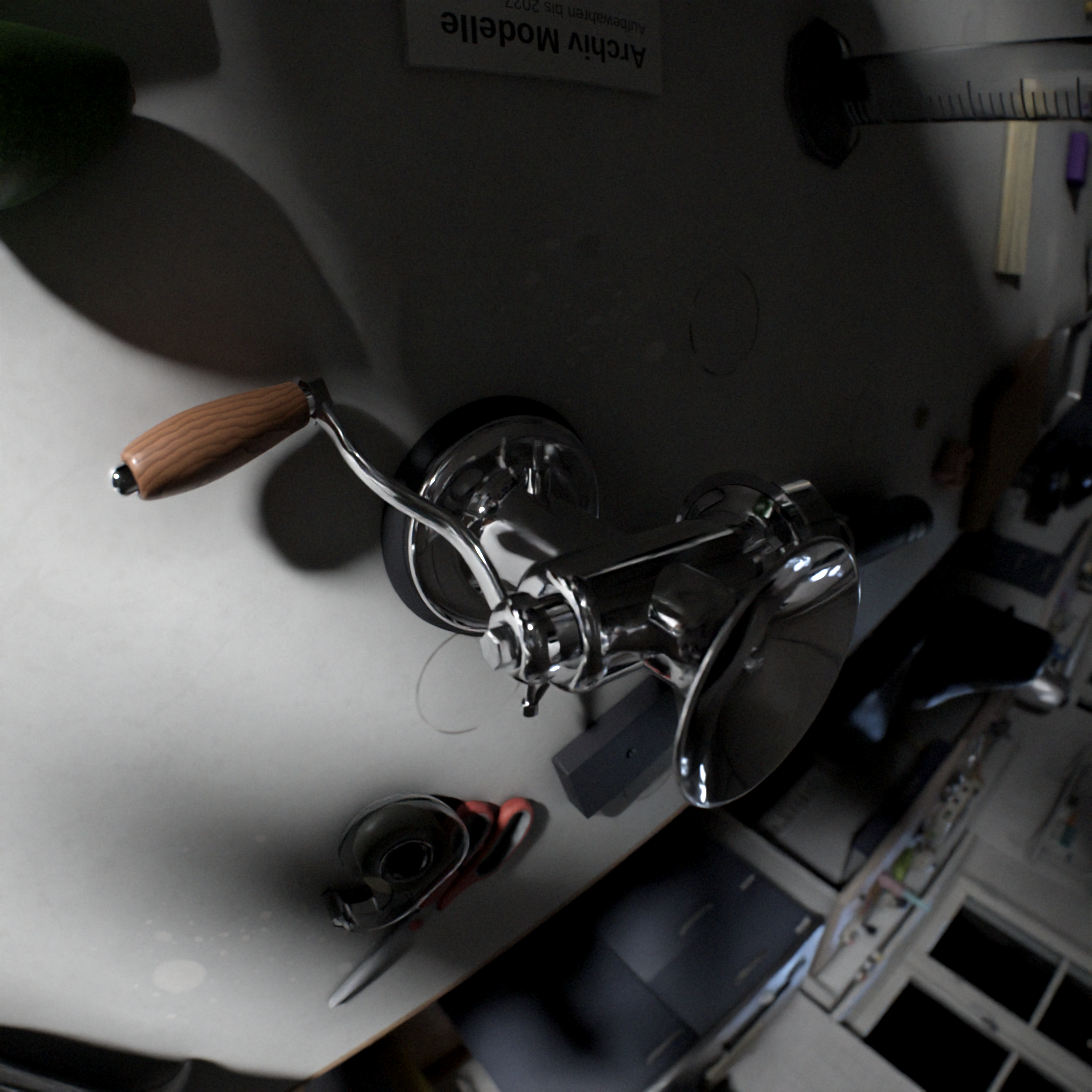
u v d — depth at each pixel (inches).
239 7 7.06
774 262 15.84
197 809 11.11
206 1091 13.62
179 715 10.34
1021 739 107.47
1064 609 126.34
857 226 17.74
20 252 6.69
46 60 4.86
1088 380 126.47
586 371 13.32
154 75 6.83
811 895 72.76
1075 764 94.38
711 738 8.56
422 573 11.62
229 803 11.52
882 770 106.48
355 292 9.84
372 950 15.60
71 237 7.03
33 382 7.37
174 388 8.65
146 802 10.39
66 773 9.28
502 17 9.14
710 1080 63.29
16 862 9.03
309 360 9.80
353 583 11.71
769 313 16.40
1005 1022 74.54
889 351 21.46
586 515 11.10
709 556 9.84
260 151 8.12
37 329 7.17
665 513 16.47
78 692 9.07
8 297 6.79
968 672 58.01
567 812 18.63
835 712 73.14
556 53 9.97
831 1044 72.33
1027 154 24.70
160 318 8.18
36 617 8.33
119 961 10.90
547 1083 56.96
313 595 11.28
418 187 9.78
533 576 9.14
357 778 13.30
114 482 7.25
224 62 7.29
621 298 13.19
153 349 8.27
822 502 10.77
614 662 8.68
